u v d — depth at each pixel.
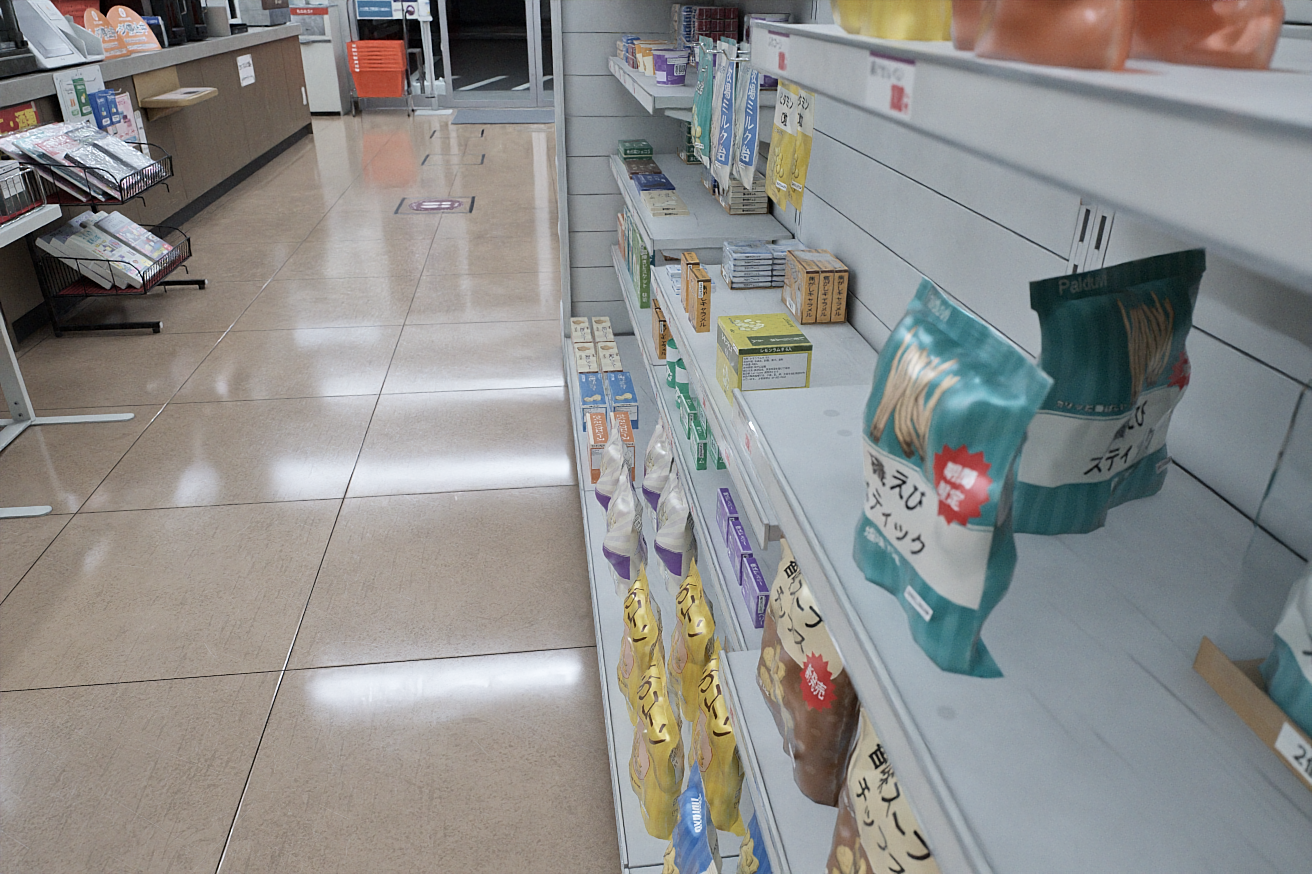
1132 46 0.369
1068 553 0.576
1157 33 0.357
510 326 3.179
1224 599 0.533
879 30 0.504
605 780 1.382
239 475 2.210
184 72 4.449
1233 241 0.215
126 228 3.263
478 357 2.916
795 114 0.944
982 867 0.368
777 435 0.724
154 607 1.743
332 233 4.303
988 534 0.440
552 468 2.261
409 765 1.402
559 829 1.300
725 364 1.138
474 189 5.233
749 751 0.814
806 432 0.729
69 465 2.243
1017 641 0.499
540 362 2.884
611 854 1.264
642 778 1.125
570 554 1.925
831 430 0.733
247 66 5.456
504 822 1.310
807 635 0.735
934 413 0.457
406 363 2.863
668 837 1.114
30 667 1.586
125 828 1.289
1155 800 0.402
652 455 1.696
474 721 1.488
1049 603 0.530
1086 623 0.513
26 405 2.421
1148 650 0.492
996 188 0.942
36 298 3.038
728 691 0.895
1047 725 0.443
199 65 4.658
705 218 1.797
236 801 1.335
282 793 1.350
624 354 2.553
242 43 5.294
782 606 0.779
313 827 1.297
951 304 0.488
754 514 0.921
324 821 1.306
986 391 0.428
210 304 3.356
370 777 1.380
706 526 1.246
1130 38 0.323
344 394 2.646
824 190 1.504
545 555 1.920
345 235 4.272
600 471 1.722
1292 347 0.577
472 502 2.110
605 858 1.258
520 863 1.249
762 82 1.620
